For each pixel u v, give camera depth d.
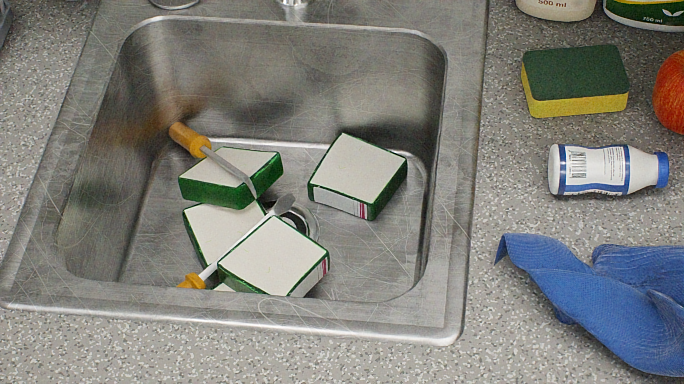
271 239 1.314
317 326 1.092
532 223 1.163
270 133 1.467
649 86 1.272
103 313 1.111
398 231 1.381
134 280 1.351
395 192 1.418
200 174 1.384
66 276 1.140
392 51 1.359
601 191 1.164
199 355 1.082
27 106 1.286
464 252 1.139
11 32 1.360
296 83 1.408
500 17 1.347
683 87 1.181
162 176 1.446
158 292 1.124
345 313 1.102
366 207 1.375
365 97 1.410
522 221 1.165
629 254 1.111
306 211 1.403
